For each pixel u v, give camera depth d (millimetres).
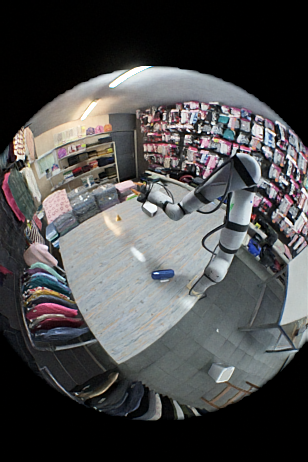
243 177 160
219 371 476
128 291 660
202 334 1030
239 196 243
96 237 929
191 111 898
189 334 1048
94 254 818
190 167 1997
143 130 2006
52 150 1117
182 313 580
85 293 618
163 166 2697
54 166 1391
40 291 435
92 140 1754
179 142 1840
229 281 1490
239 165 148
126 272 742
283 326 299
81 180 2345
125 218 1091
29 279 442
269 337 656
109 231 976
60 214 995
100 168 2619
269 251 1153
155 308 600
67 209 1040
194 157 1696
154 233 971
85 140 1614
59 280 779
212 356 785
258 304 991
